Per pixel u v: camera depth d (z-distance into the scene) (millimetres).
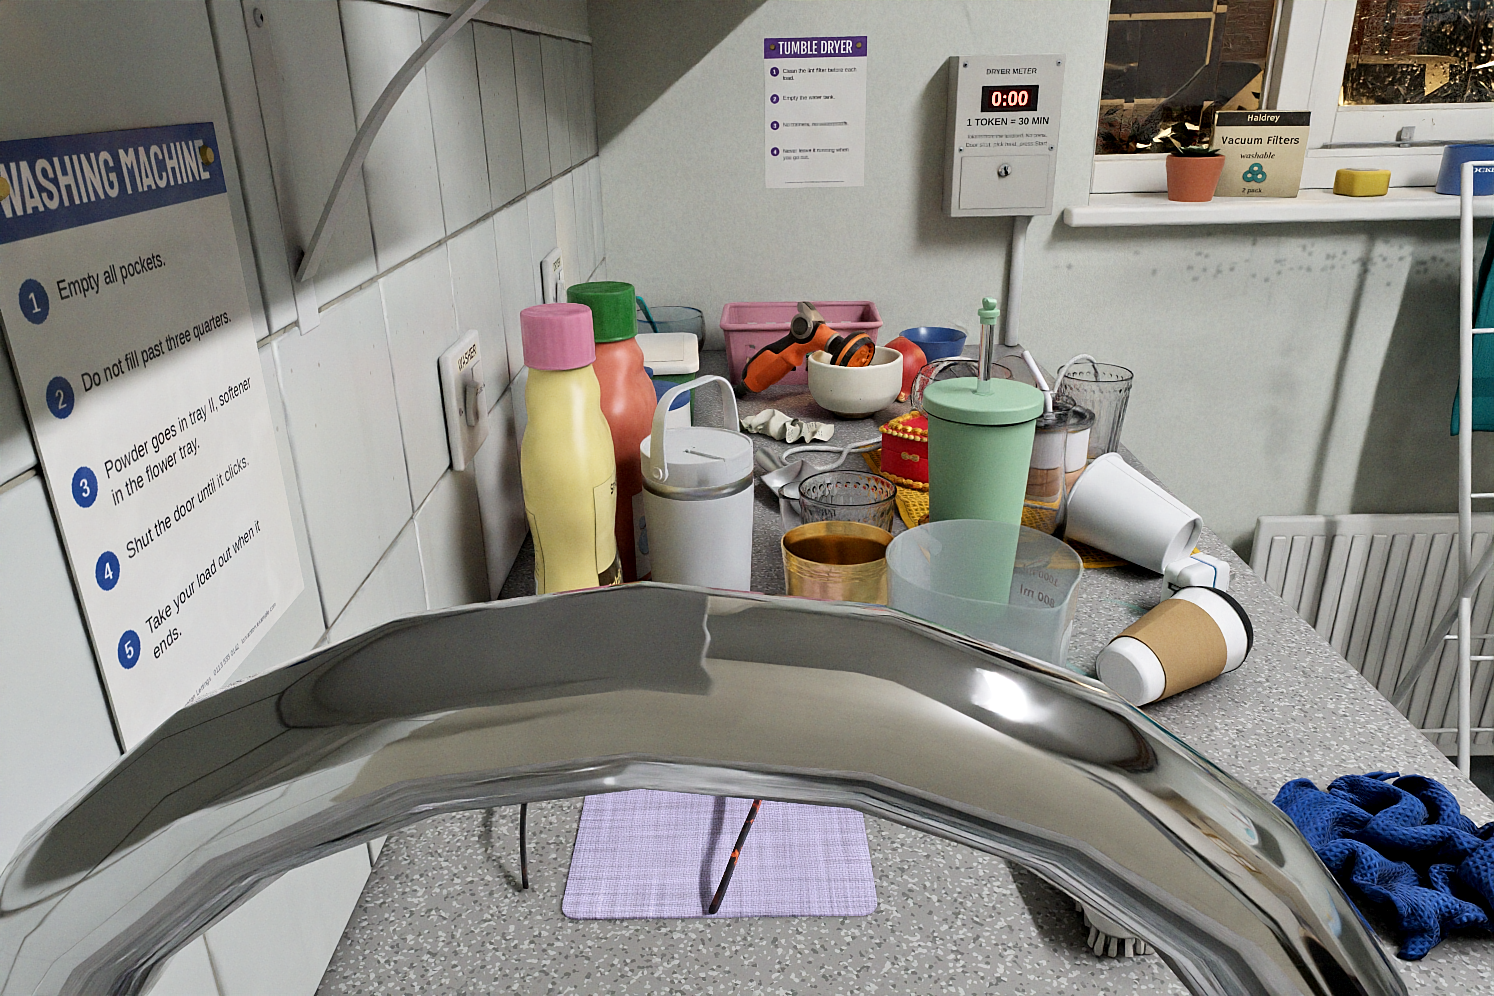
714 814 629
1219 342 1689
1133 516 893
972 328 1682
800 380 1492
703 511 788
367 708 108
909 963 523
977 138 1502
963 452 779
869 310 1581
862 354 1311
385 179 632
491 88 906
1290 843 119
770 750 107
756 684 107
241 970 438
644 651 107
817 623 112
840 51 1528
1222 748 681
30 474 317
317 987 513
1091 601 872
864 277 1652
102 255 347
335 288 552
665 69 1539
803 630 110
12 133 309
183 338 396
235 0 448
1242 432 1746
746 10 1509
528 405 720
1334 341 1688
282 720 111
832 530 754
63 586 329
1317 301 1664
